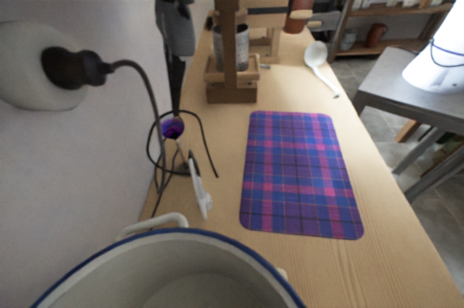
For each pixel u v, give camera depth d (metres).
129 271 0.202
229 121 0.636
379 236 0.396
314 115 0.634
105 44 0.344
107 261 0.169
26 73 0.177
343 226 0.410
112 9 0.364
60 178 0.257
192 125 0.632
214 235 0.171
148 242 0.176
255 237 0.407
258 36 1.061
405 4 2.094
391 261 0.368
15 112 0.208
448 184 1.355
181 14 0.228
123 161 0.394
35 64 0.184
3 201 0.197
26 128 0.218
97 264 0.166
